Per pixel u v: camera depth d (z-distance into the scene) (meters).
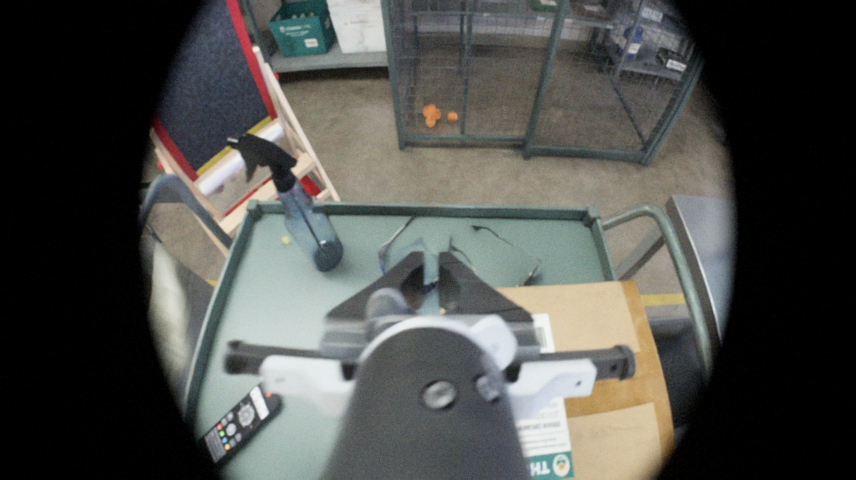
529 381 0.094
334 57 2.178
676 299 1.304
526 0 2.149
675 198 0.539
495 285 0.504
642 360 0.275
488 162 1.793
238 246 0.529
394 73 1.463
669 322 0.721
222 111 1.005
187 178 1.009
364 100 2.146
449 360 0.070
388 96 2.166
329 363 0.100
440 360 0.069
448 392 0.059
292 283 0.509
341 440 0.058
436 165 1.785
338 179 1.734
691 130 2.005
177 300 0.553
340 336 0.107
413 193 1.671
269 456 0.367
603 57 2.520
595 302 0.310
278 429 0.387
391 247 0.546
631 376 0.103
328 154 1.849
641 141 1.799
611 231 1.521
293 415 0.398
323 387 0.089
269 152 0.338
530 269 0.519
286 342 0.454
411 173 1.752
